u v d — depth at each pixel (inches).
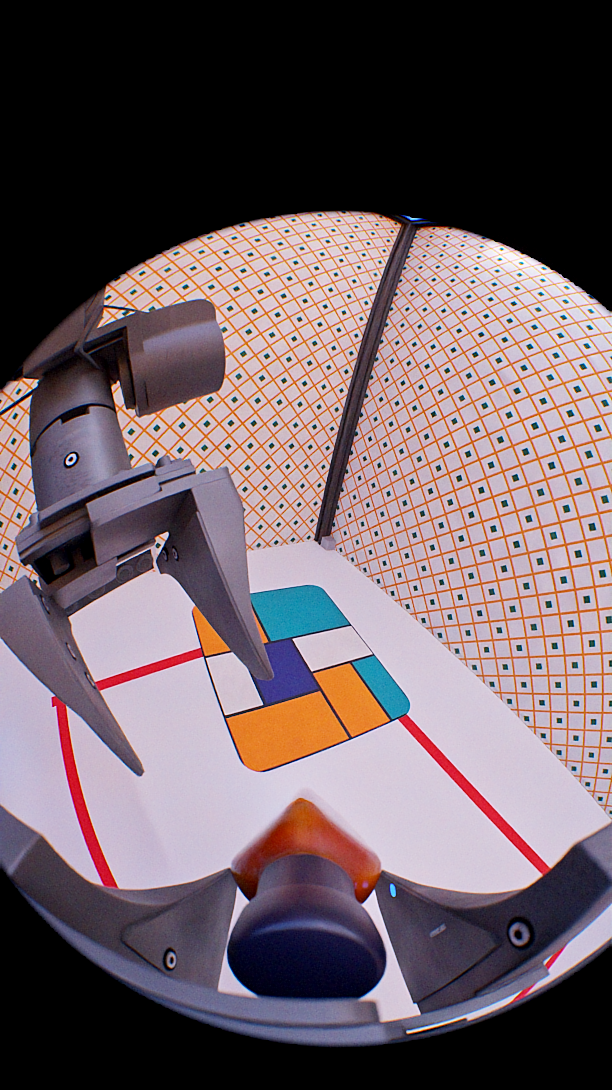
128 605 19.91
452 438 18.54
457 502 20.13
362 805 13.97
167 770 12.75
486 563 19.84
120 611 19.27
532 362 11.55
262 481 24.61
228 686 17.26
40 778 9.24
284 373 18.60
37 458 3.01
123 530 3.91
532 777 16.63
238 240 6.50
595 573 13.88
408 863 11.93
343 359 20.03
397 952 2.67
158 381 4.16
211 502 4.24
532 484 15.44
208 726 15.21
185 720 15.05
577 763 16.73
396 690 19.94
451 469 19.56
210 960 1.98
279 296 12.95
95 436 3.56
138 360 3.51
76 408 3.14
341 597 26.26
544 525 15.73
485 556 19.74
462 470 18.93
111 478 3.21
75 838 8.16
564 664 16.84
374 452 24.39
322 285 13.38
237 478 23.00
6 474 9.28
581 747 16.40
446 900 2.24
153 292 7.60
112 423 3.94
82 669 3.64
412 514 23.54
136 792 11.34
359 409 23.55
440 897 2.39
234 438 20.41
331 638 22.17
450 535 21.46
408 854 12.30
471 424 17.01
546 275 5.36
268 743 15.31
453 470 19.47
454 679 22.02
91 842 8.48
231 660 18.69
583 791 15.99
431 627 25.28
